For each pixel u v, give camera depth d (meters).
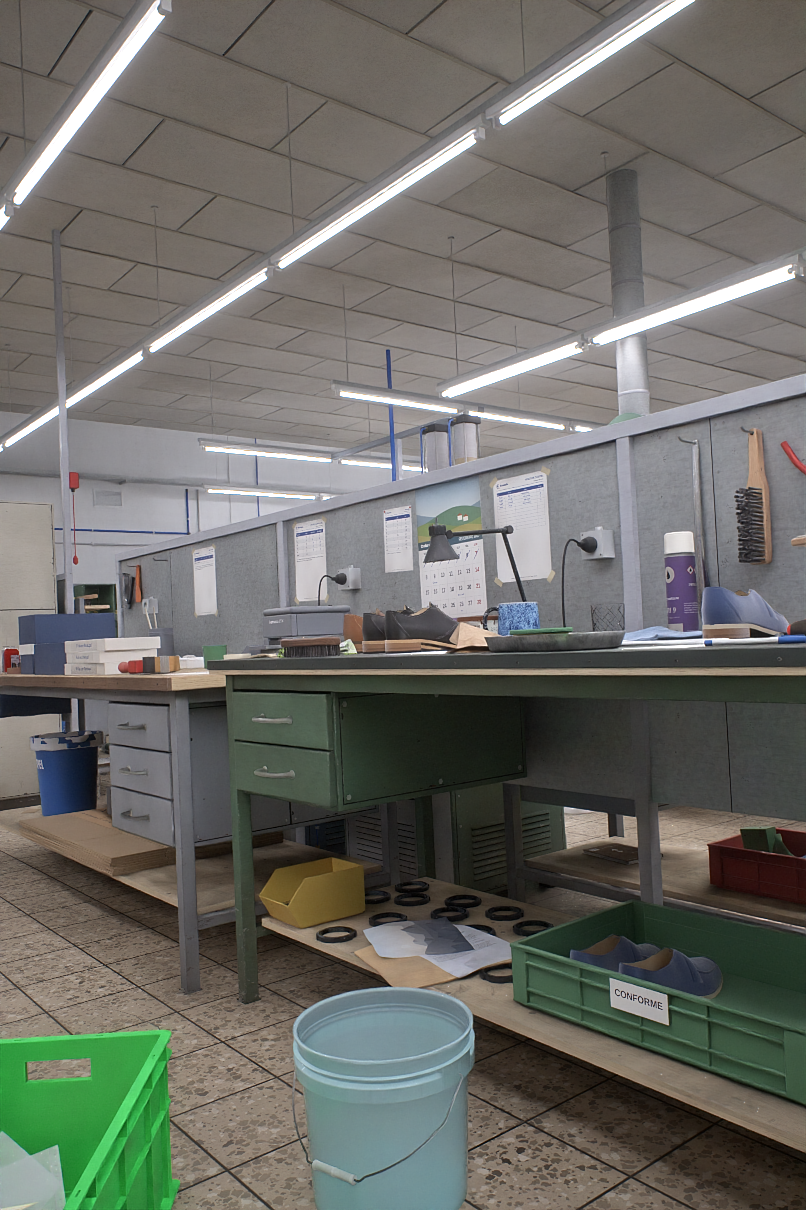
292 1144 1.752
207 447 8.812
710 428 2.173
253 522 3.800
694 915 1.959
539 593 2.605
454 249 6.599
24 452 10.501
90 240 6.188
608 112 4.945
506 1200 1.548
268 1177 1.648
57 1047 1.620
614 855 2.945
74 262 6.516
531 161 5.423
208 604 4.166
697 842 4.022
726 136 5.245
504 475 2.703
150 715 2.682
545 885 3.429
